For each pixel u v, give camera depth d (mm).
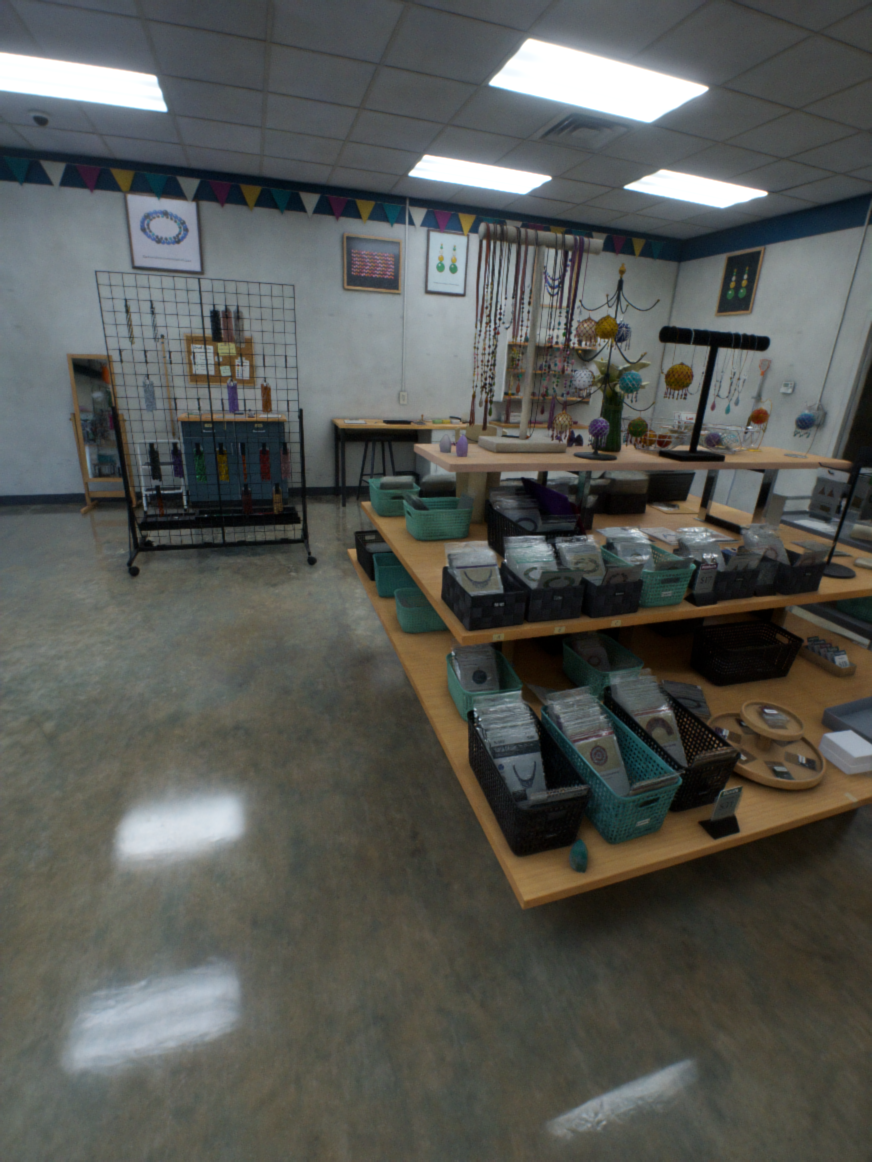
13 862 1597
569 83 3019
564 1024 1270
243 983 1323
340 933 1458
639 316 6535
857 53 2510
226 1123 1065
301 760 2091
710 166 4077
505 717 1325
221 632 3022
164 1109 1079
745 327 5644
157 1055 1168
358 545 2677
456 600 1350
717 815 1208
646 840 1188
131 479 5186
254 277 5161
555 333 6186
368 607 3421
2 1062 1131
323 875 1624
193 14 2508
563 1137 1070
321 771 2040
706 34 2470
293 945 1420
